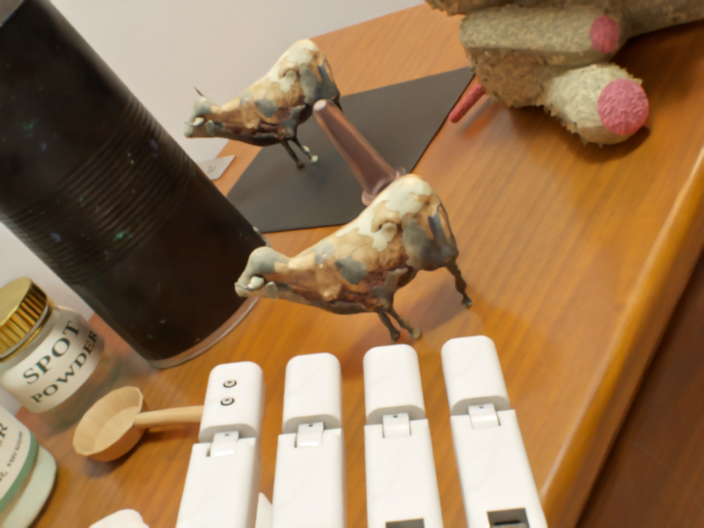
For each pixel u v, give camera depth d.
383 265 0.473
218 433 0.263
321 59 0.677
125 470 0.575
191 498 0.236
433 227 0.468
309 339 0.556
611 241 0.465
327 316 0.561
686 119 0.494
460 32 0.545
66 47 0.553
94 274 0.586
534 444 0.407
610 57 0.555
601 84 0.494
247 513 0.232
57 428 0.659
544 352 0.441
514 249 0.503
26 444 0.595
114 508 0.555
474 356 0.275
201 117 0.679
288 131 0.681
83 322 0.648
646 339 0.427
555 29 0.509
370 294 0.478
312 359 0.283
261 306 0.612
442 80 0.673
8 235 0.738
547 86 0.533
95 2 0.788
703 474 0.482
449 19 0.737
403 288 0.537
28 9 0.539
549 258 0.483
